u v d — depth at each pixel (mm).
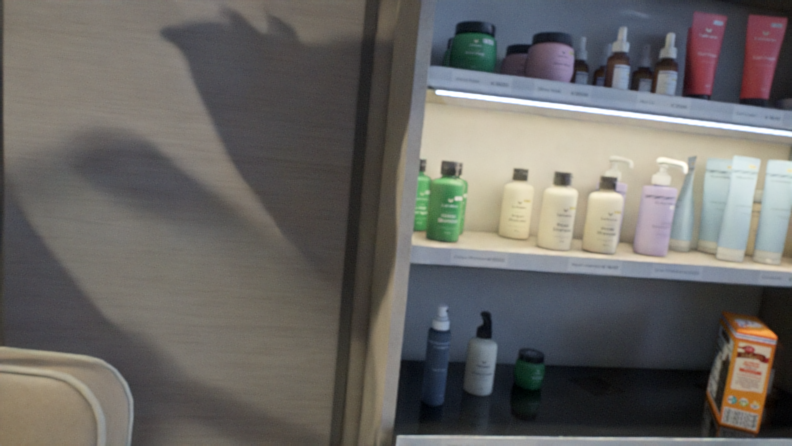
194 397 1072
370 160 1051
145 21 956
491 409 903
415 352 1095
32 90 946
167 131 989
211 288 1044
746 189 965
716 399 974
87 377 489
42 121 956
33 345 1012
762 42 912
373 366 951
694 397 1036
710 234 1067
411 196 763
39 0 927
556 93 810
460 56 824
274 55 996
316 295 1076
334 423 1119
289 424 1109
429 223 883
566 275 1118
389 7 1013
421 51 735
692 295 1169
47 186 974
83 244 998
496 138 1052
